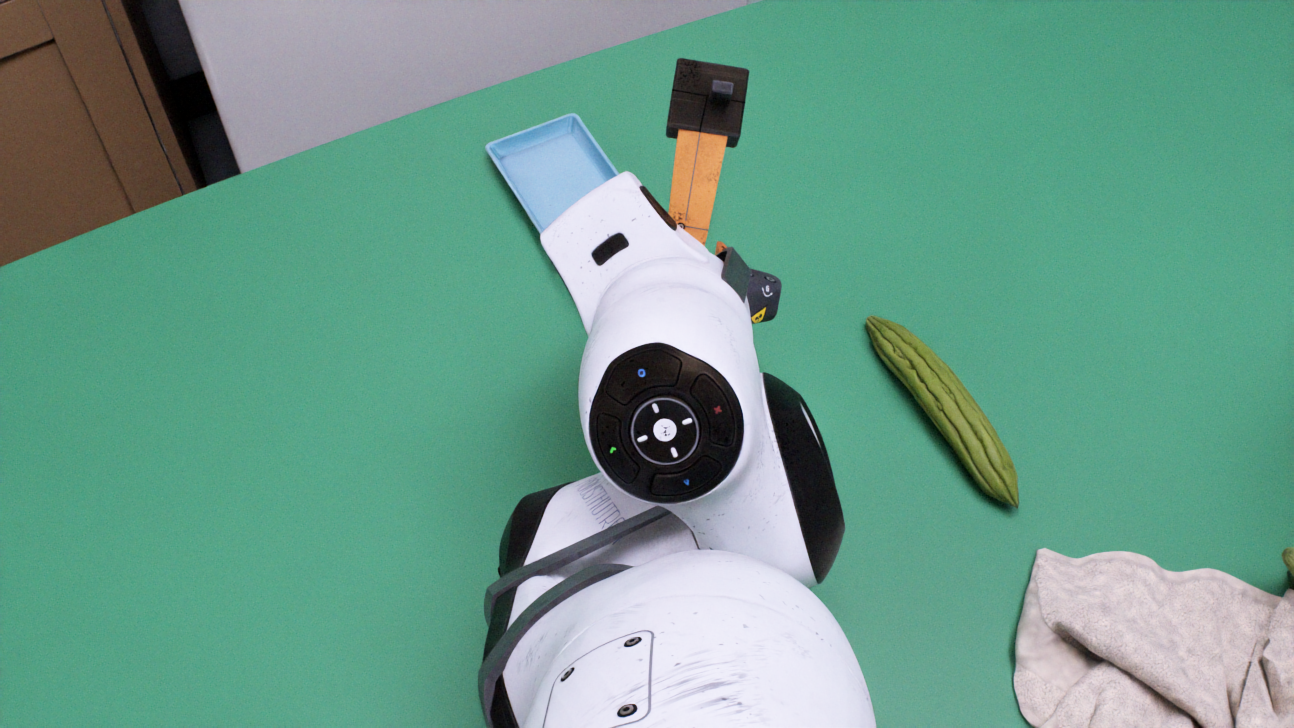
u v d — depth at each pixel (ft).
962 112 3.514
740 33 3.713
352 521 2.686
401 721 2.413
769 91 3.551
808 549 1.830
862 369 2.952
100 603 2.547
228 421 2.839
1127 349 2.999
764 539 1.796
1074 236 3.227
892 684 2.473
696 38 3.694
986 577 2.621
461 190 3.295
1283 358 2.990
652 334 1.670
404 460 2.783
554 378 2.925
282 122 4.315
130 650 2.484
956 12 3.805
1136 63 3.683
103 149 4.656
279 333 2.998
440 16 4.296
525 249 3.169
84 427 2.822
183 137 5.638
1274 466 2.793
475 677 2.474
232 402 2.872
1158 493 2.748
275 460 2.777
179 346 2.971
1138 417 2.876
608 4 4.647
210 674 2.459
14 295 3.069
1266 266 3.180
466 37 4.435
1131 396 2.913
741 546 1.795
